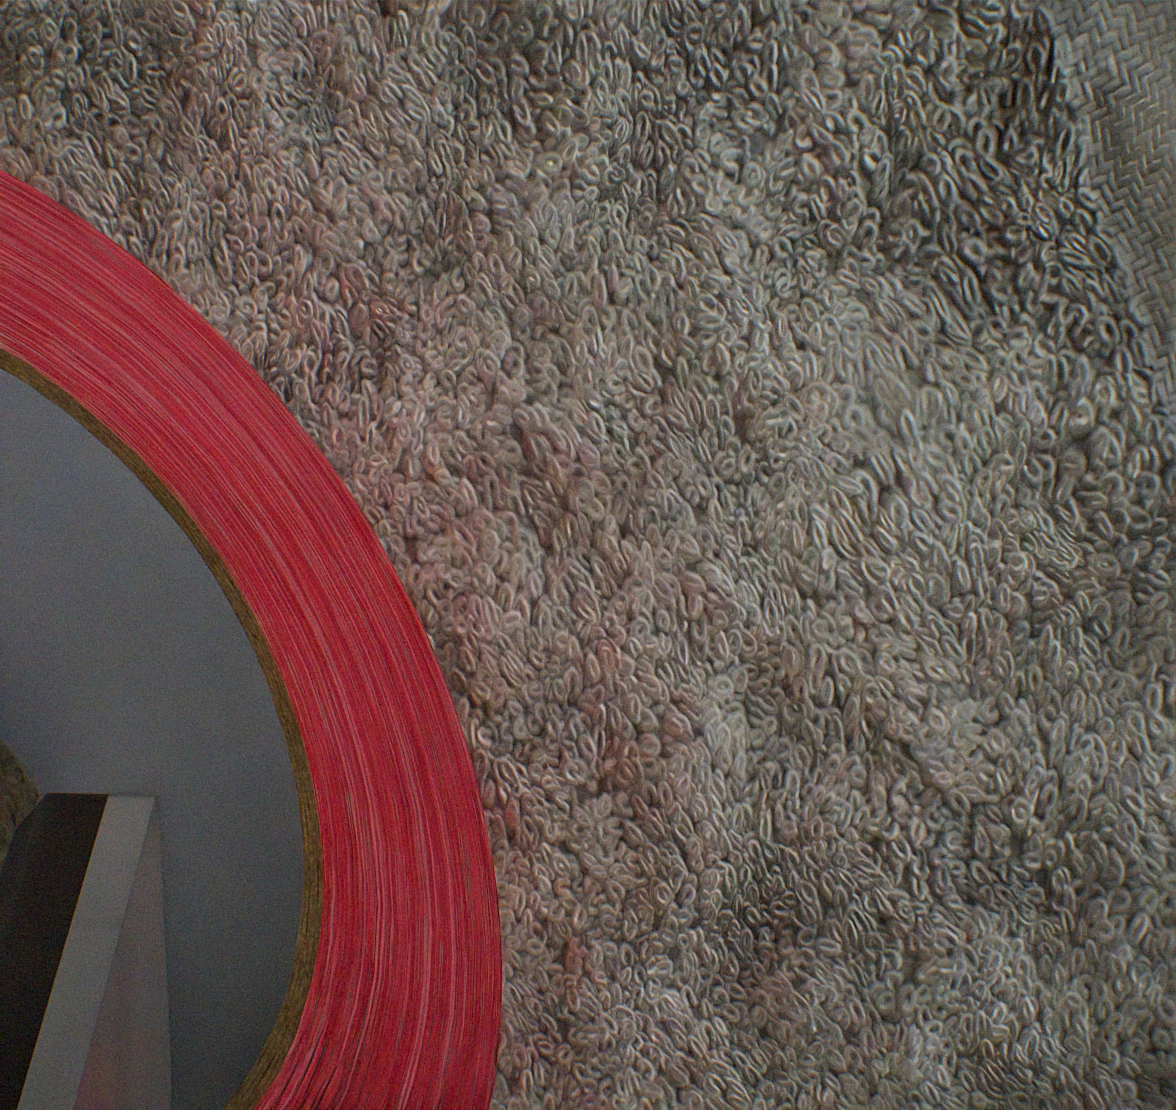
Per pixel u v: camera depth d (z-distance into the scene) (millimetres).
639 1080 248
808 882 233
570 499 238
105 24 255
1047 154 207
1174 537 209
